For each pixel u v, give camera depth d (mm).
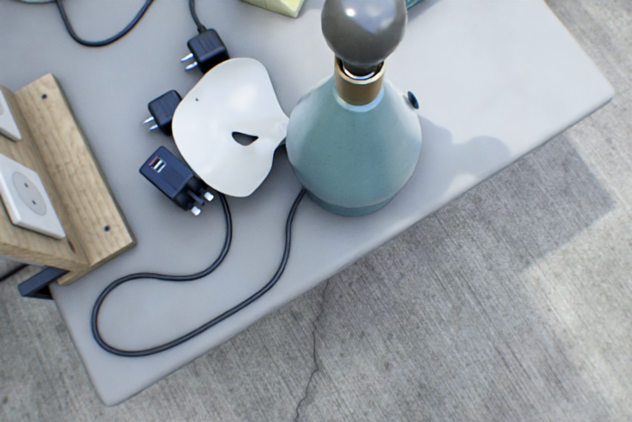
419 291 1309
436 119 630
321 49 656
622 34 1477
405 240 1342
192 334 568
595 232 1337
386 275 1321
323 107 434
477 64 647
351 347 1279
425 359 1268
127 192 615
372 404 1245
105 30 670
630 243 1328
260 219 604
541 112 630
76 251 555
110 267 593
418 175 613
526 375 1254
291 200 609
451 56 651
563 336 1274
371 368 1266
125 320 578
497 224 1347
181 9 675
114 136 633
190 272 590
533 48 652
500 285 1309
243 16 670
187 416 1245
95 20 674
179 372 1271
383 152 458
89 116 640
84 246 581
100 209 592
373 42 306
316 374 1265
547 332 1278
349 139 438
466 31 659
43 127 618
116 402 562
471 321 1288
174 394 1258
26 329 1302
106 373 564
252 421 1240
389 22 302
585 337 1272
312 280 588
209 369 1272
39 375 1274
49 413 1251
